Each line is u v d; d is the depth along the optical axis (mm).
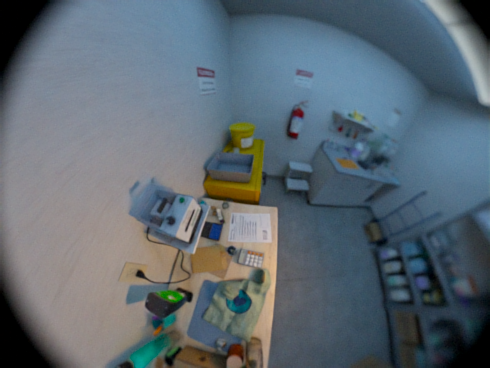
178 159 506
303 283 937
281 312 715
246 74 887
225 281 415
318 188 1437
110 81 93
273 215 710
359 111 911
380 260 828
